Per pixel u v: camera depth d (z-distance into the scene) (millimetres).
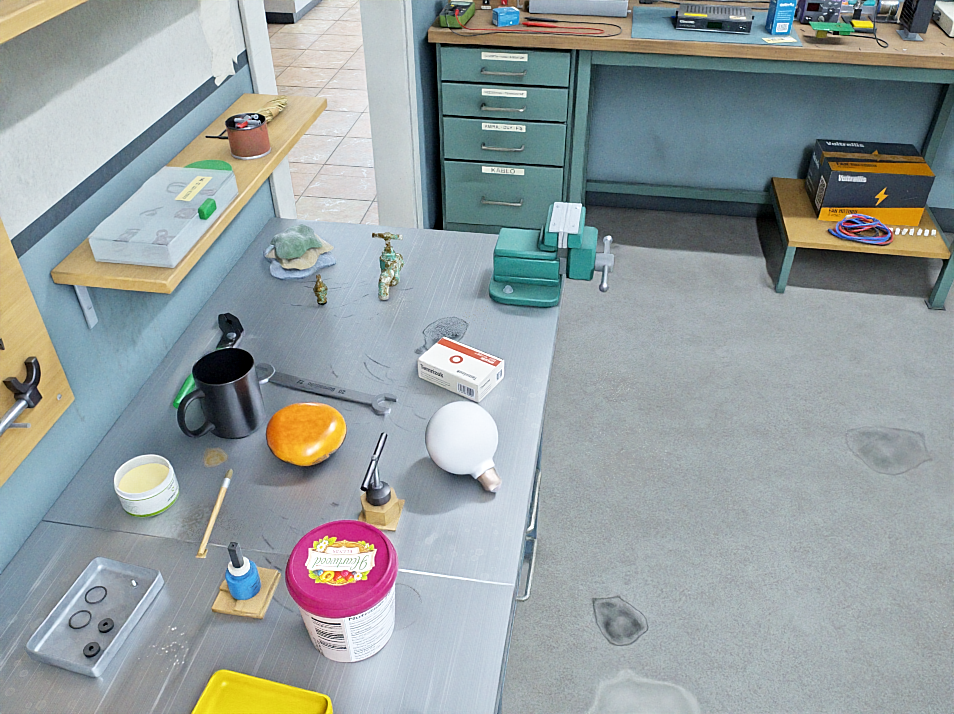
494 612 905
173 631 887
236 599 913
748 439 2414
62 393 1013
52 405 996
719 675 1817
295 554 831
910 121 3136
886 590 1991
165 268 986
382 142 2689
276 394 1201
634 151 3397
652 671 1826
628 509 2203
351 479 1066
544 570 2046
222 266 1442
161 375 1237
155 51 1164
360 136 4190
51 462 1024
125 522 1009
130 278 970
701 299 2997
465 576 944
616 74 3214
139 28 1119
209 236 1056
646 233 3383
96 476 1071
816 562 2059
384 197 2815
